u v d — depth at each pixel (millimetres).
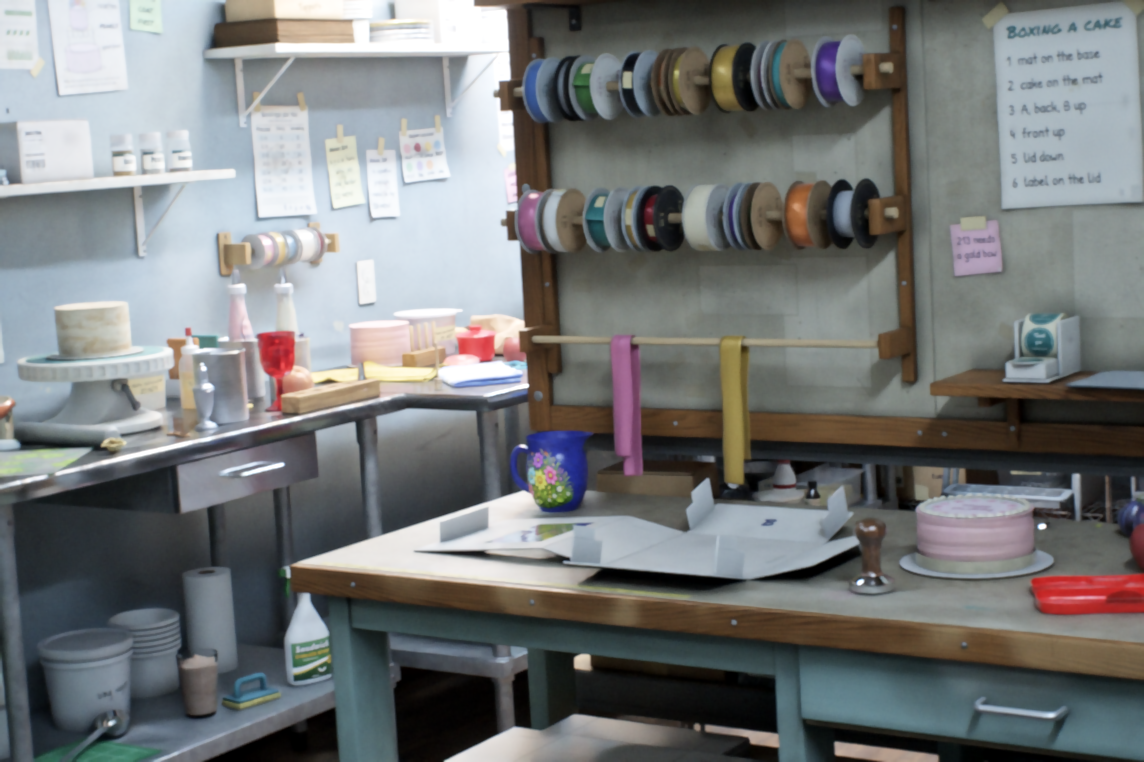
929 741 3223
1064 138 2945
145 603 4897
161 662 4581
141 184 4574
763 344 3161
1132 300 2924
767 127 3204
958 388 2920
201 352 4422
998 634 2405
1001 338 3040
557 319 3460
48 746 4250
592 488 6229
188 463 4144
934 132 3054
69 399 4326
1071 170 2945
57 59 4628
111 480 4222
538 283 3463
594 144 3382
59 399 4658
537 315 3473
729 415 3200
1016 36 2963
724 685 3423
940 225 3069
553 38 3398
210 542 4971
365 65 5539
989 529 2684
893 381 3145
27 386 4579
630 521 3087
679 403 3360
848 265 3160
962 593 2602
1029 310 3010
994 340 3046
